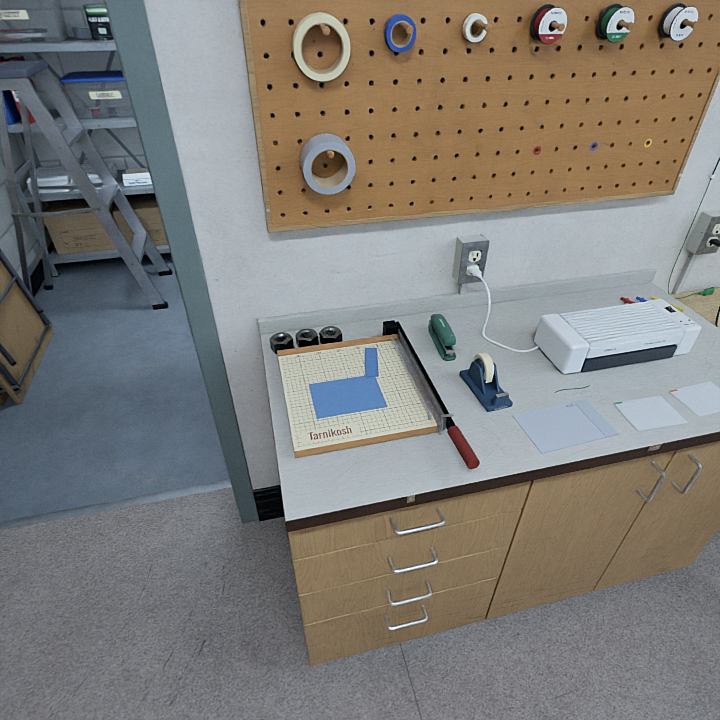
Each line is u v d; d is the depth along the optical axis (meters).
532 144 1.115
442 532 1.025
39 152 3.119
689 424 1.008
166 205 1.022
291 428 0.963
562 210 1.276
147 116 0.918
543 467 0.917
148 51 0.859
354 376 1.090
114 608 1.495
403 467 0.917
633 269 1.461
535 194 1.195
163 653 1.395
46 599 1.516
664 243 1.429
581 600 1.518
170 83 0.905
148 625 1.456
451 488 0.883
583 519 1.144
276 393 1.081
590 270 1.423
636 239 1.394
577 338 1.102
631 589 1.546
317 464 0.922
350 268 1.230
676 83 1.110
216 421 1.413
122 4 0.813
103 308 2.866
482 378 1.053
